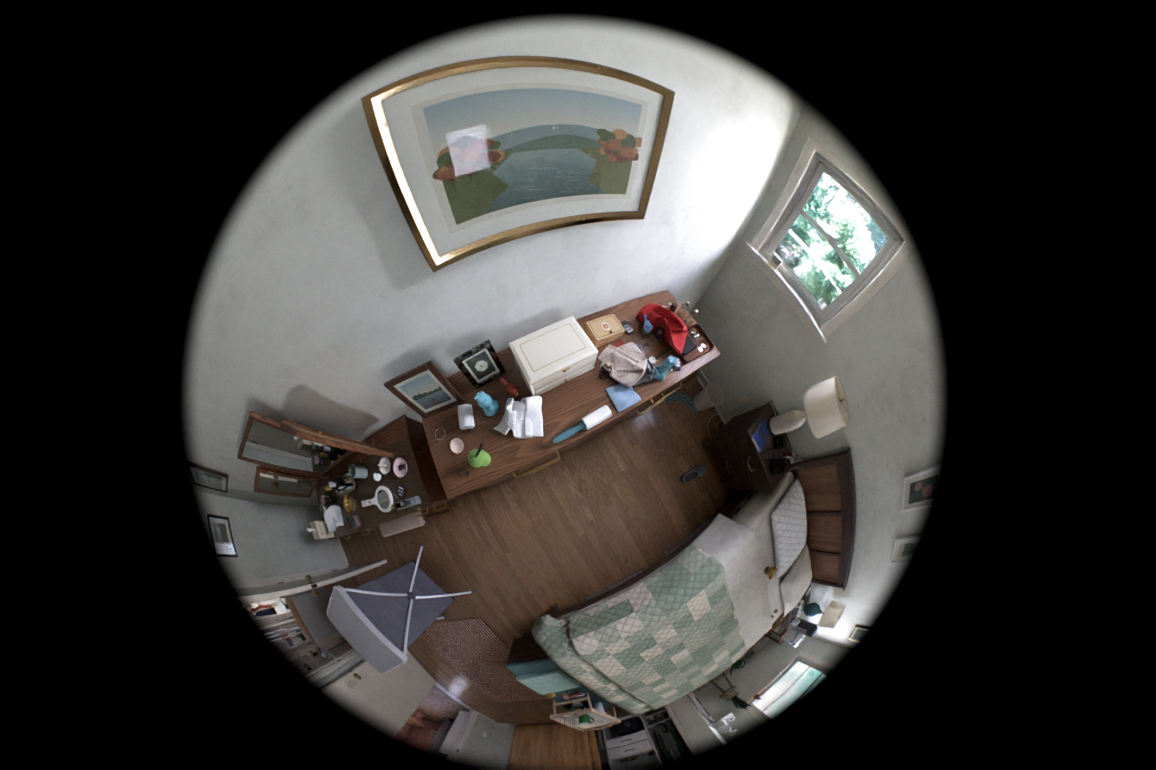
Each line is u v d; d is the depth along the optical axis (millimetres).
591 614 772
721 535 887
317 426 467
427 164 150
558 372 685
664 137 192
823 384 493
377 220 195
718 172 304
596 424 713
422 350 594
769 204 389
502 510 1344
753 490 1063
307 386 331
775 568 569
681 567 830
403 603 549
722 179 334
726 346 1277
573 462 1475
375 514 643
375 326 403
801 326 622
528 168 251
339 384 441
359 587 403
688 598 618
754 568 643
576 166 274
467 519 1304
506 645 866
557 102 105
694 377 1564
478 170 214
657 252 685
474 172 215
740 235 692
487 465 683
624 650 520
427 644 720
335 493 631
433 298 459
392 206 192
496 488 1397
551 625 745
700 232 624
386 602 462
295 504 640
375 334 422
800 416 681
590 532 1301
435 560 1152
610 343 855
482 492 1382
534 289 630
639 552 1236
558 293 700
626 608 724
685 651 450
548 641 612
